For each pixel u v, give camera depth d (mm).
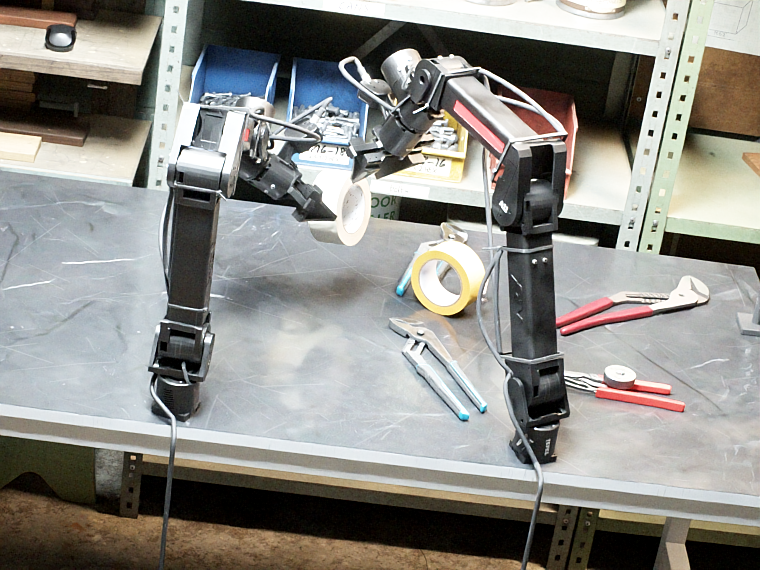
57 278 3026
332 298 3098
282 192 2907
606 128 3904
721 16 3830
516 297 2682
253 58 3671
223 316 2991
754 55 3868
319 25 3869
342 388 2843
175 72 3420
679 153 3483
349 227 3043
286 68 3912
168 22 3377
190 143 2583
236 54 3669
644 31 3419
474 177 3577
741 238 3563
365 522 3964
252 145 2786
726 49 3862
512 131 2654
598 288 3270
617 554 3985
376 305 3098
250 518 3917
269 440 2691
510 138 2643
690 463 2787
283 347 2929
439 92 2754
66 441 2706
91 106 3904
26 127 3751
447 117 3729
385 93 2895
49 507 3846
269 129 2873
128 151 3761
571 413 2871
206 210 2570
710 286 3341
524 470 2712
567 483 2722
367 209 3058
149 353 2854
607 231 4058
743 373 3064
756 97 3909
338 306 3076
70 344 2845
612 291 3267
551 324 2691
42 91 3937
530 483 2734
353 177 2948
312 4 3364
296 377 2853
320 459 2717
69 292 2990
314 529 3915
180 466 3801
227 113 2577
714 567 3990
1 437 3819
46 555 3699
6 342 2822
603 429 2841
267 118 2593
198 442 2705
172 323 2651
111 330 2901
